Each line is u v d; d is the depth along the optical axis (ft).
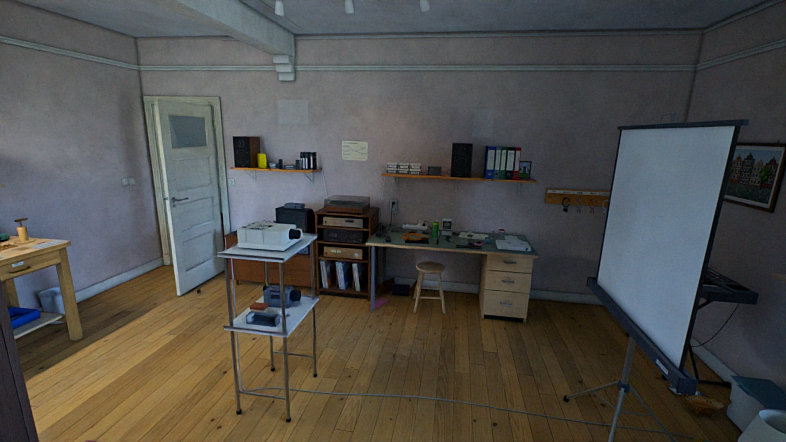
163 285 13.692
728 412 7.885
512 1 9.064
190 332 10.592
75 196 11.941
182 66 13.606
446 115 12.523
